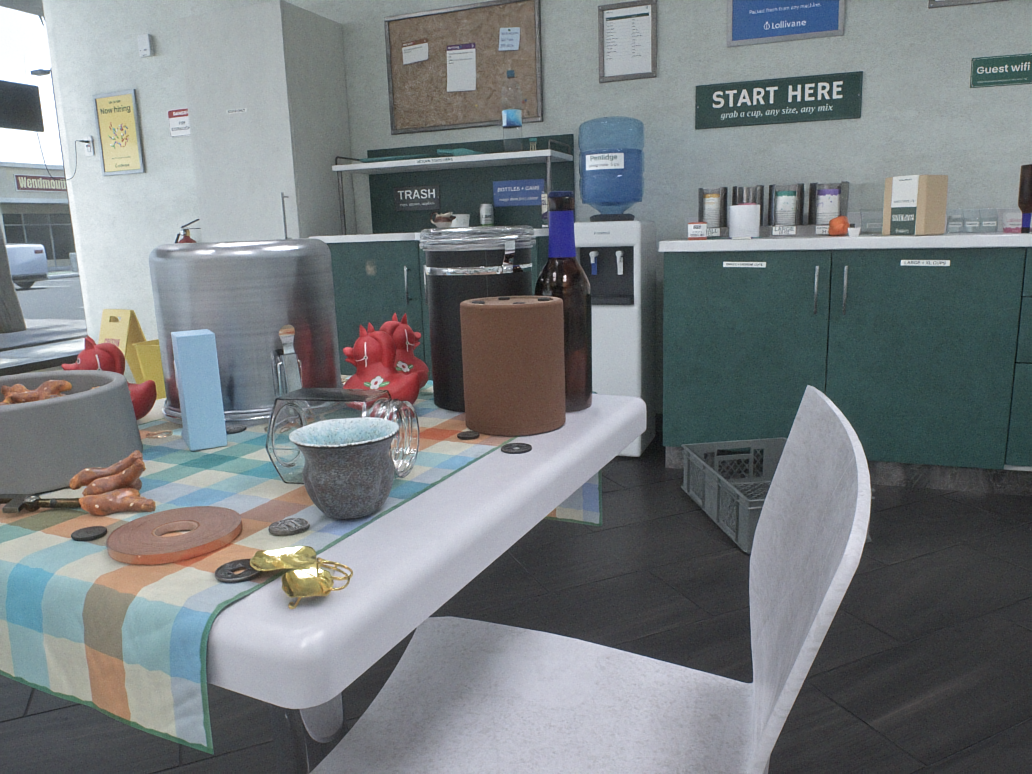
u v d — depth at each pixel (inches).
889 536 90.30
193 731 15.38
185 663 15.17
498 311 26.79
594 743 29.68
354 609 15.54
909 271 99.49
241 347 30.09
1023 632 68.13
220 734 57.85
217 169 141.05
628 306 118.64
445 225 128.85
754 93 122.13
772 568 28.65
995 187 113.13
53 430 22.95
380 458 19.81
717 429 113.09
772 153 123.50
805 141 121.35
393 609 16.46
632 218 121.16
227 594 15.90
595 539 92.57
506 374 27.23
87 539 19.07
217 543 18.35
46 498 22.48
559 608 75.95
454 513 20.42
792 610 22.89
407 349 35.16
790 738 55.36
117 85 169.37
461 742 29.62
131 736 57.77
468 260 30.23
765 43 120.31
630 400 33.05
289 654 14.26
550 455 25.39
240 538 19.06
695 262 109.29
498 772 27.92
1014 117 110.41
